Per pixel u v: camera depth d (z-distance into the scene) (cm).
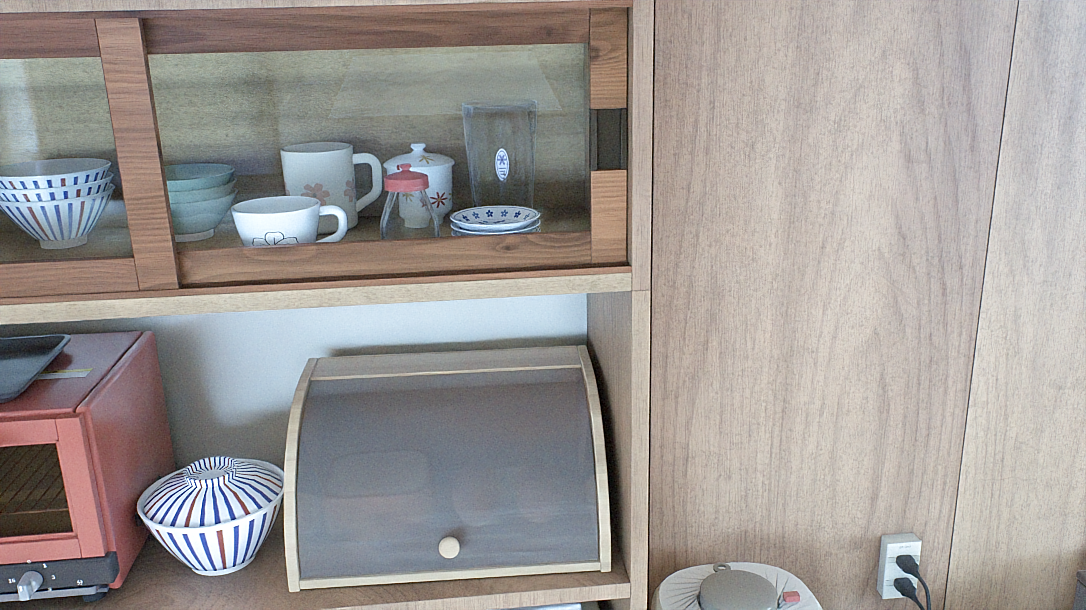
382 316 120.0
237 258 87.5
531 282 89.2
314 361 115.2
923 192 124.7
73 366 102.8
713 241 123.6
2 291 84.5
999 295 130.5
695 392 129.9
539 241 90.1
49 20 78.3
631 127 86.3
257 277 88.2
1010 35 119.7
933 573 143.3
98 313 85.6
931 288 129.0
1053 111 123.3
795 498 136.8
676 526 136.0
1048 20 119.6
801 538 138.9
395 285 87.8
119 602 99.3
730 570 126.7
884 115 121.0
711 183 121.2
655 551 136.9
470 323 121.5
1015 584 145.6
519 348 118.5
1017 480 139.9
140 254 84.8
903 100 120.7
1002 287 130.2
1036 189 126.3
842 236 125.4
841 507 138.1
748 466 134.3
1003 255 128.7
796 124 120.1
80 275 84.9
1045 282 130.6
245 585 101.6
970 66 120.3
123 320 116.5
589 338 121.4
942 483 138.7
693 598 123.9
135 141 81.9
